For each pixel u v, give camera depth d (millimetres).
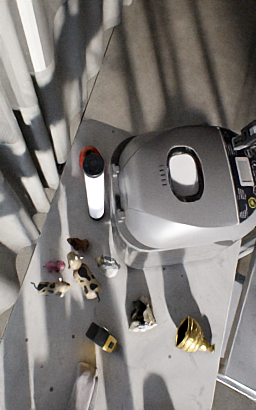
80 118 1913
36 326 904
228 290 953
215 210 689
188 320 880
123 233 720
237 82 2027
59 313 915
